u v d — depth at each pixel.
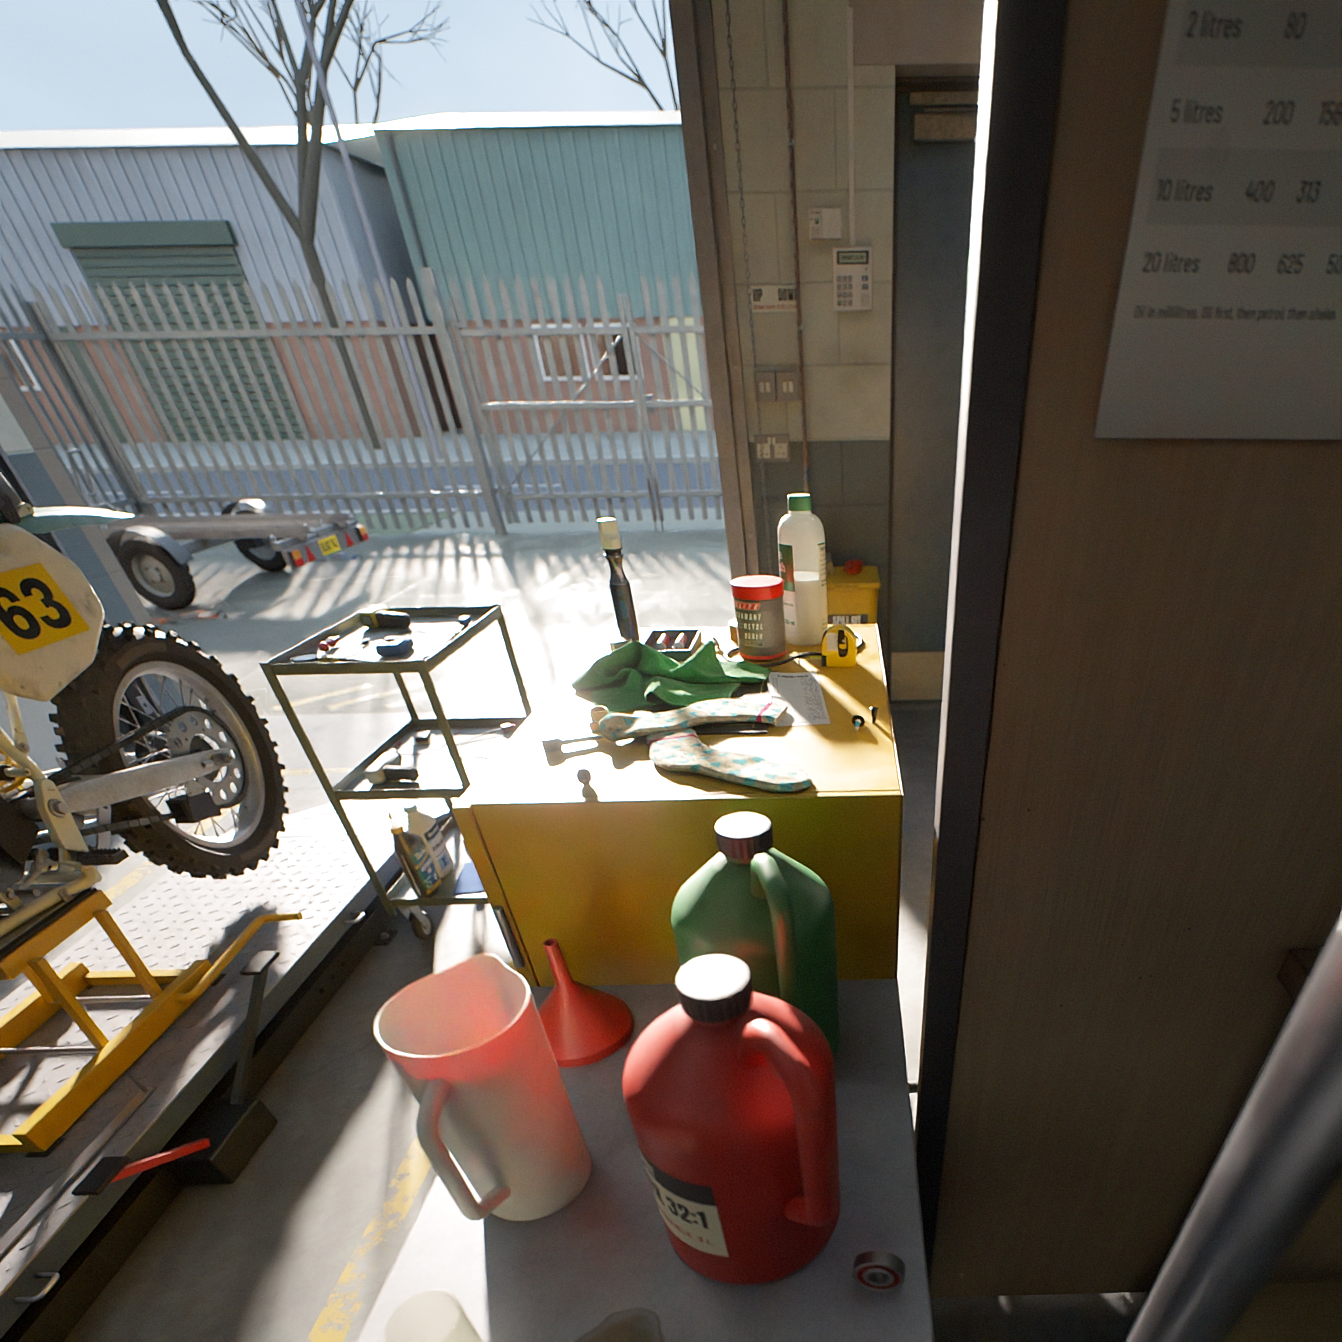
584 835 0.792
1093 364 0.510
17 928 1.598
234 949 1.984
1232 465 0.549
